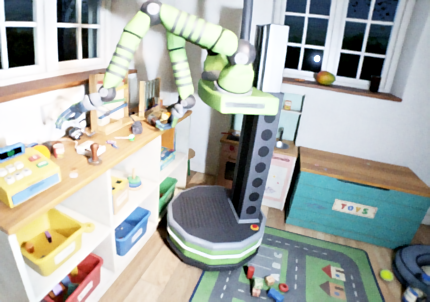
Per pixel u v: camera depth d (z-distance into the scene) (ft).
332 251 5.125
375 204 5.084
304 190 5.728
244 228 4.717
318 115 6.538
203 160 8.405
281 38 3.824
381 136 5.950
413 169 5.792
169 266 4.800
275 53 3.899
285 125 6.911
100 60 5.992
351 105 6.099
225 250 4.311
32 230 3.444
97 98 3.258
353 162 5.890
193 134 8.295
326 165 5.702
